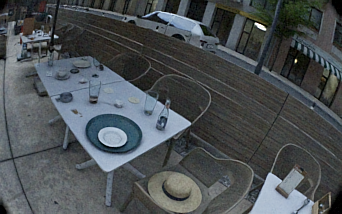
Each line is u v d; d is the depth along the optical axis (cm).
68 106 106.2
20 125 156.7
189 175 124.4
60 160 145.8
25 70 266.1
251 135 182.1
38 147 145.7
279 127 159.8
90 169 151.7
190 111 190.7
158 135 109.2
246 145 188.0
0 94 180.5
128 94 143.1
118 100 124.4
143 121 117.4
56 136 169.7
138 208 132.1
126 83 159.5
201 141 223.5
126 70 232.5
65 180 129.6
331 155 119.3
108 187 127.8
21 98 196.4
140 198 97.0
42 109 196.9
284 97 150.8
